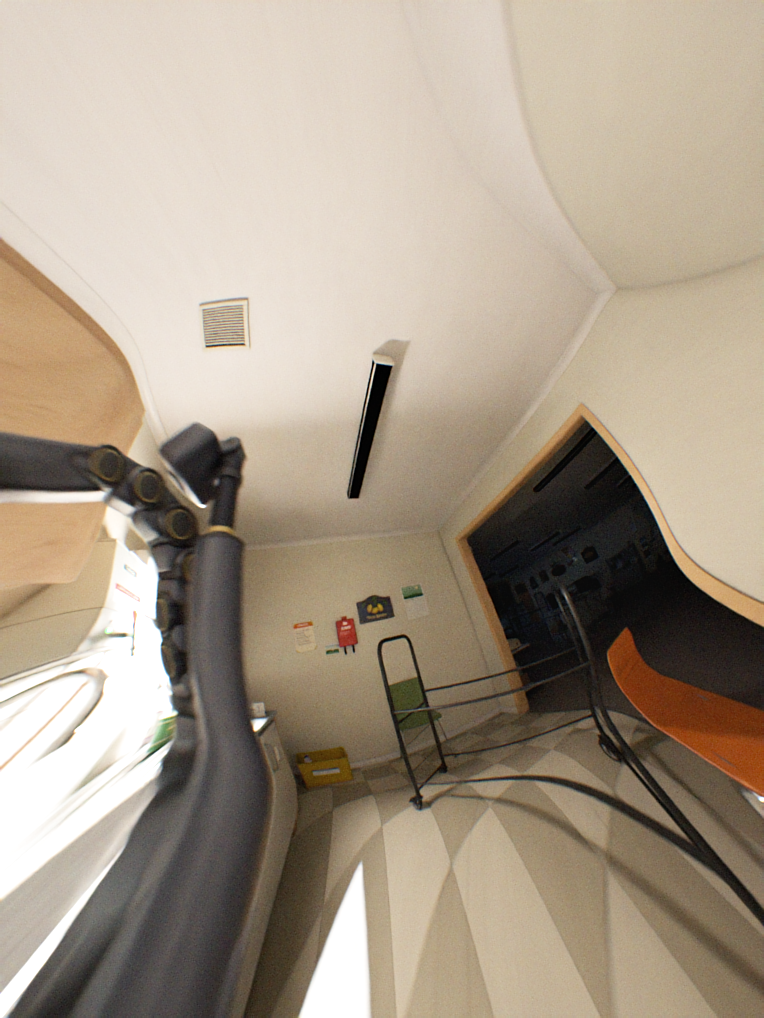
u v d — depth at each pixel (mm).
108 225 539
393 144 523
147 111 472
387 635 2527
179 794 134
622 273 815
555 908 617
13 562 307
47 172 509
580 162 562
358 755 1738
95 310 623
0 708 388
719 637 1392
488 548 5533
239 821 96
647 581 4458
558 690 2074
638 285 844
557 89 502
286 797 808
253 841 99
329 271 837
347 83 478
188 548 236
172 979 84
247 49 454
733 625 1497
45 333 364
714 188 568
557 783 665
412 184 573
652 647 1493
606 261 790
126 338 695
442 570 3179
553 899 624
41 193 523
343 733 1852
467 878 663
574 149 549
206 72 459
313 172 522
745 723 593
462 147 551
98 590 507
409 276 928
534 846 680
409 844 749
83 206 526
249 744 125
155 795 138
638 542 5793
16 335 342
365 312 1046
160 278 605
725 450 693
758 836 715
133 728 639
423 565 3150
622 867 651
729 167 544
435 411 1711
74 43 454
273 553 2717
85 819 453
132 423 602
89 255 566
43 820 526
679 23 445
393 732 1954
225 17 445
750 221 619
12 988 290
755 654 1256
